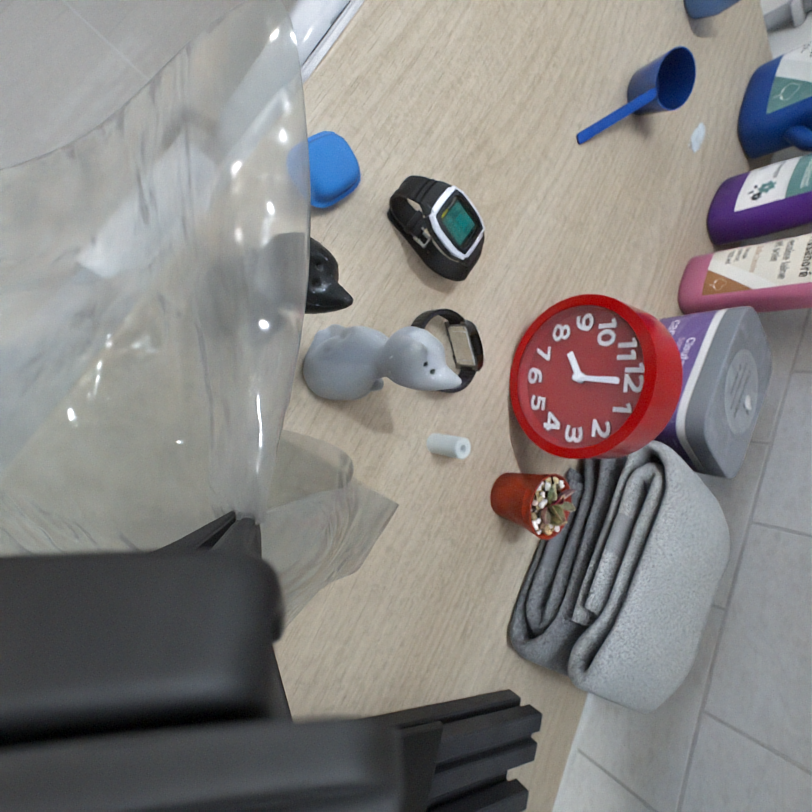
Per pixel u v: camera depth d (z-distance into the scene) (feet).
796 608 1.460
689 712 1.501
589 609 1.251
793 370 1.832
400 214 1.045
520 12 1.274
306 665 1.007
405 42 1.060
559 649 1.329
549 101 1.371
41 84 2.925
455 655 1.280
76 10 3.012
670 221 1.858
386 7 1.025
